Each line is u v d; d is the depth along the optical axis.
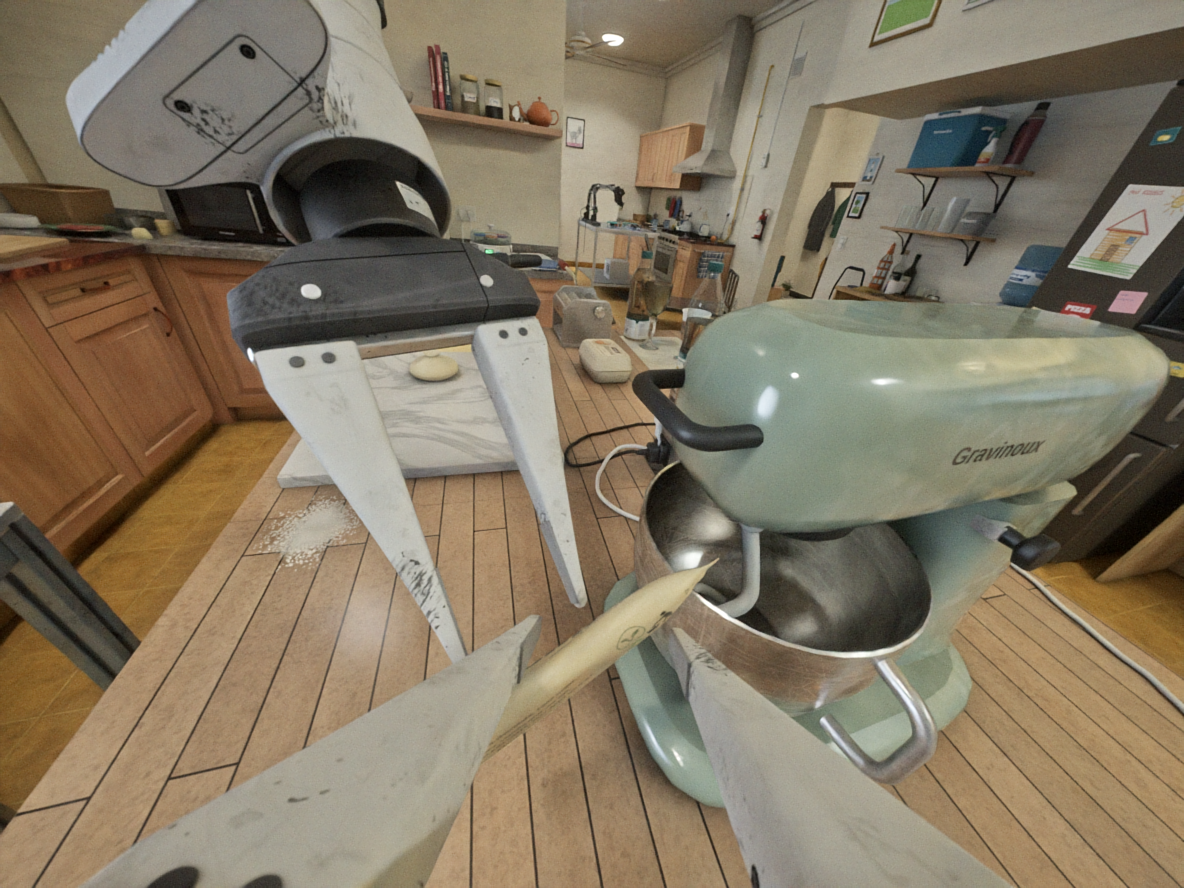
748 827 0.075
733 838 0.299
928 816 0.323
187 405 1.938
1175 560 1.977
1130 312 1.601
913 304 0.274
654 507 0.375
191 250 1.792
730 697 0.106
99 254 1.525
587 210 5.843
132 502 1.681
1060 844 0.317
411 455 0.622
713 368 0.215
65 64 1.807
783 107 4.298
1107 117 2.134
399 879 0.057
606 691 0.376
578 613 0.442
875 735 0.335
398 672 0.372
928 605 0.258
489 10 2.035
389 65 0.188
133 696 0.336
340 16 0.170
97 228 1.772
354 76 0.160
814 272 7.139
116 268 1.612
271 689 0.350
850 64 2.734
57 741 1.017
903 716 0.349
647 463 0.707
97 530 1.530
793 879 0.058
